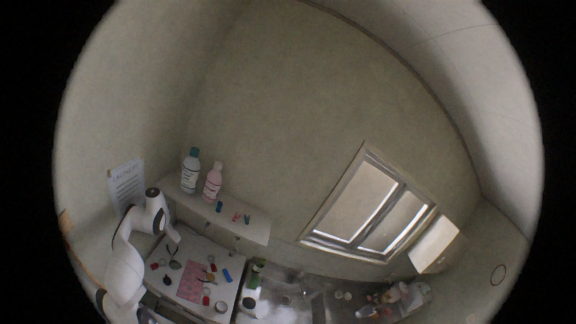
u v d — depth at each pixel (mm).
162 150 536
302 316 876
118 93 175
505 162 287
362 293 1140
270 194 821
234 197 829
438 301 797
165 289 419
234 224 659
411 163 764
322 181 796
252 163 758
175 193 584
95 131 128
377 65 583
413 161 760
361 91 635
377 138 715
